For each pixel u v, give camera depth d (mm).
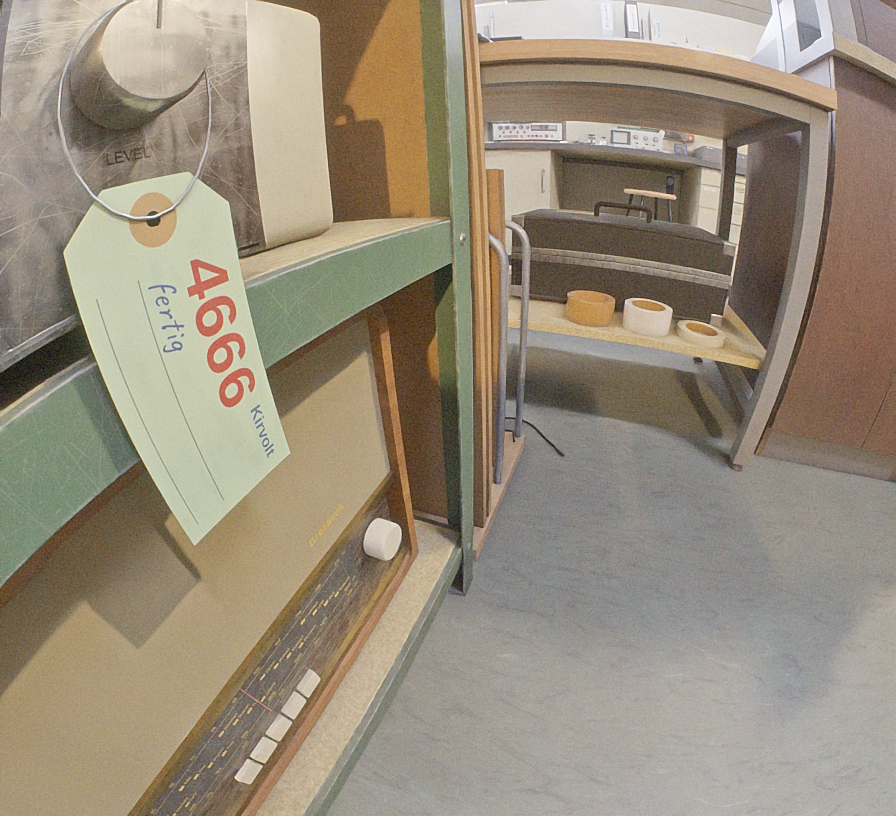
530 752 337
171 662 151
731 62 330
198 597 173
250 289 126
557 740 346
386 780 312
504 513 679
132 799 97
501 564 586
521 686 414
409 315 431
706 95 395
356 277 185
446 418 419
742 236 917
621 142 1867
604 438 848
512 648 463
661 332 709
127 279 75
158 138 74
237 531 200
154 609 144
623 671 412
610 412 936
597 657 436
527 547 612
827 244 457
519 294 908
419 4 201
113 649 118
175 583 158
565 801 277
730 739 289
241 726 201
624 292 806
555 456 805
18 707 59
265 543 224
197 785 150
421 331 438
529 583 552
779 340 548
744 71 329
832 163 378
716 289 710
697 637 431
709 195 1653
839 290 483
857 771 152
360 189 359
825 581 440
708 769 265
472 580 564
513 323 801
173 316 91
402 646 365
